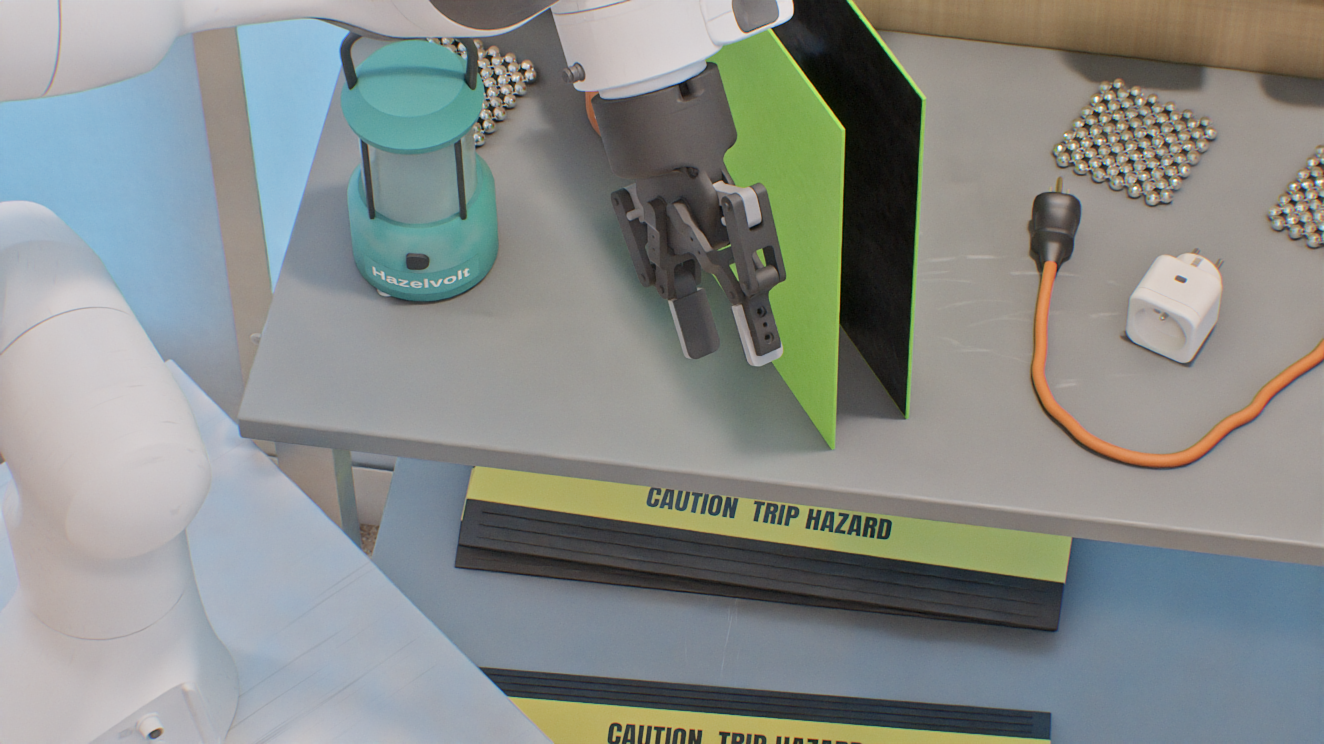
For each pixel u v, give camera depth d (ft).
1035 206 9.053
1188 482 8.653
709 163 7.216
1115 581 10.594
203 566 8.676
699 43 7.171
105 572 7.795
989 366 8.872
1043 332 8.896
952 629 10.502
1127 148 9.259
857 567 10.510
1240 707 10.323
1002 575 10.469
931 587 10.472
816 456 8.716
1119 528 8.601
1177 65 9.465
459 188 8.789
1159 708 10.326
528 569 10.633
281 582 8.645
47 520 7.448
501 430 8.776
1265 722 10.291
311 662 8.506
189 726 8.253
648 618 10.541
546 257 9.100
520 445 8.748
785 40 8.590
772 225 7.183
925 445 8.731
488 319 8.983
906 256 8.393
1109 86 9.383
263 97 10.588
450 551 10.694
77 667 8.042
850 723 10.244
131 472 7.300
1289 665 10.406
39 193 11.060
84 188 11.009
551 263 9.088
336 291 9.044
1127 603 10.546
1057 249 8.996
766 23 7.278
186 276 11.237
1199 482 8.652
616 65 7.144
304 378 8.881
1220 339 8.913
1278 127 9.330
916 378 8.853
